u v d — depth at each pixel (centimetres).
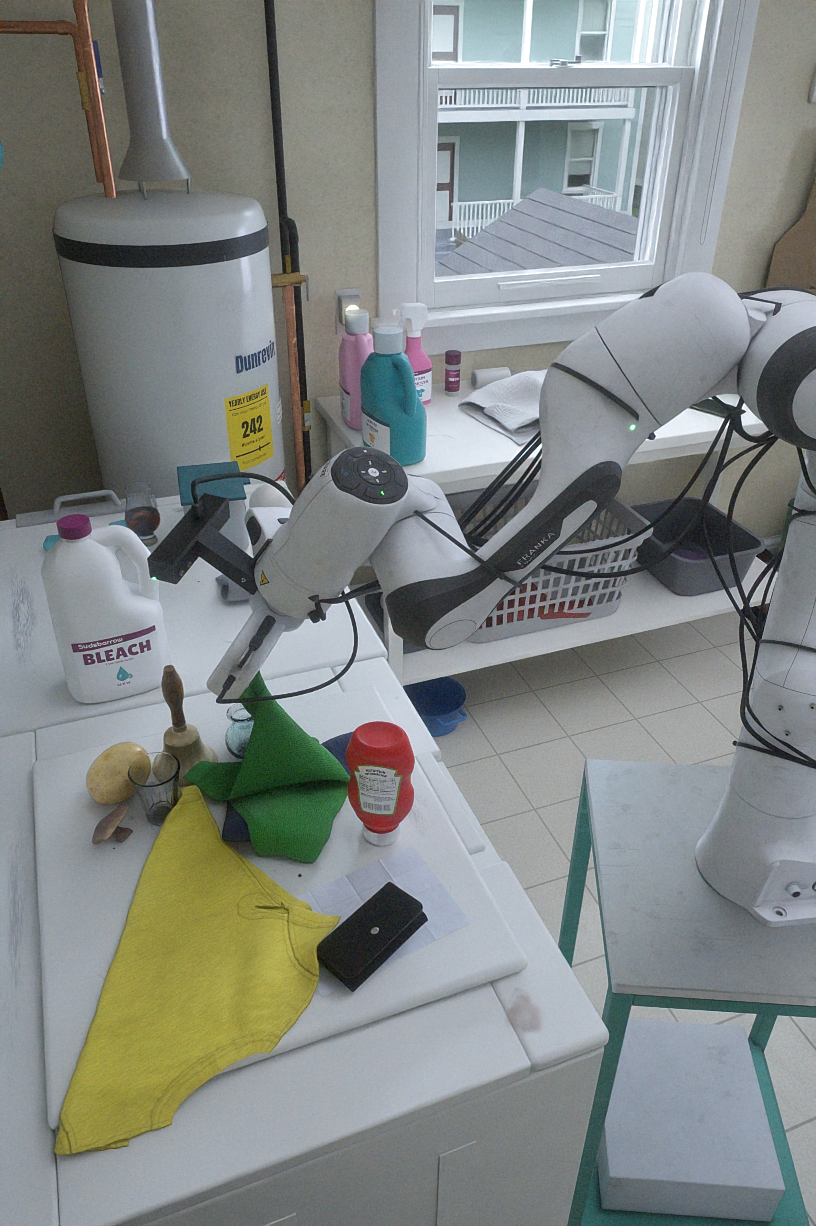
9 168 194.8
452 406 242.0
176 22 192.3
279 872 103.8
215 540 93.0
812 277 280.8
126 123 198.3
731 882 111.0
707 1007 102.9
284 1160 79.9
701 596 276.9
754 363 77.9
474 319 244.6
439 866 104.8
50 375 219.2
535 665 296.8
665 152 251.3
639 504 308.2
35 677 137.4
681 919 109.2
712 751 262.6
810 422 73.9
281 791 110.4
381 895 97.0
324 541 83.2
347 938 93.0
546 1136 96.4
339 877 103.3
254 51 200.1
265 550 90.1
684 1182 134.8
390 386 203.1
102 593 123.4
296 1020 88.2
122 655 129.1
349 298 232.7
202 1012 88.7
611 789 127.6
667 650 304.8
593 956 204.4
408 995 90.9
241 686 90.8
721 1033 154.7
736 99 244.2
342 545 83.2
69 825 109.5
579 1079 92.4
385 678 138.2
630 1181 135.5
